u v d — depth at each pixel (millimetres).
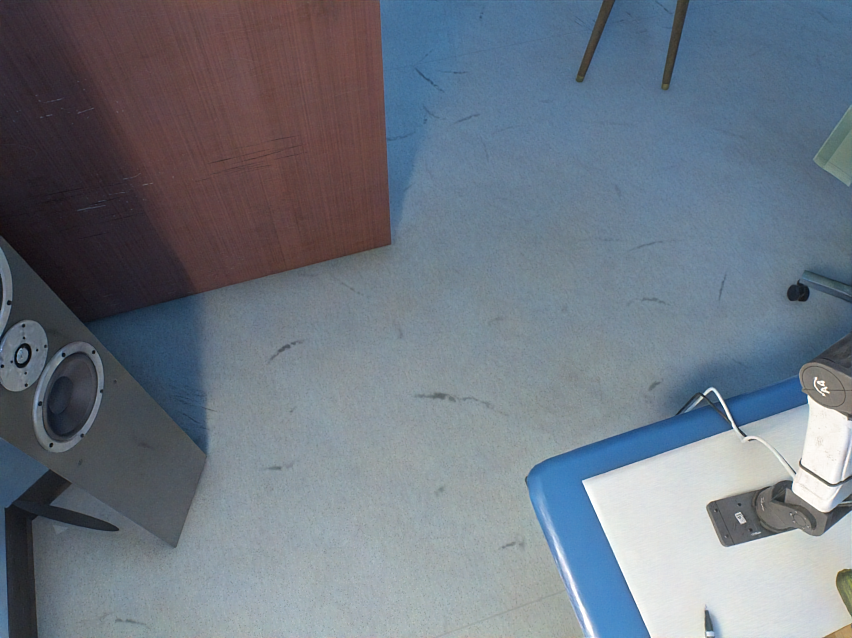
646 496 1037
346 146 1593
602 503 1030
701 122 2303
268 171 1581
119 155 1400
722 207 2120
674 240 2051
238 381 1785
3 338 860
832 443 811
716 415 1116
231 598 1522
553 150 2220
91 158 1383
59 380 1021
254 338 1849
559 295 1943
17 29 1109
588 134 2260
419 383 1796
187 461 1545
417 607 1523
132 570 1545
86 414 1081
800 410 1114
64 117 1280
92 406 1091
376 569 1561
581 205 2109
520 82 2376
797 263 2021
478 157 2196
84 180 1426
